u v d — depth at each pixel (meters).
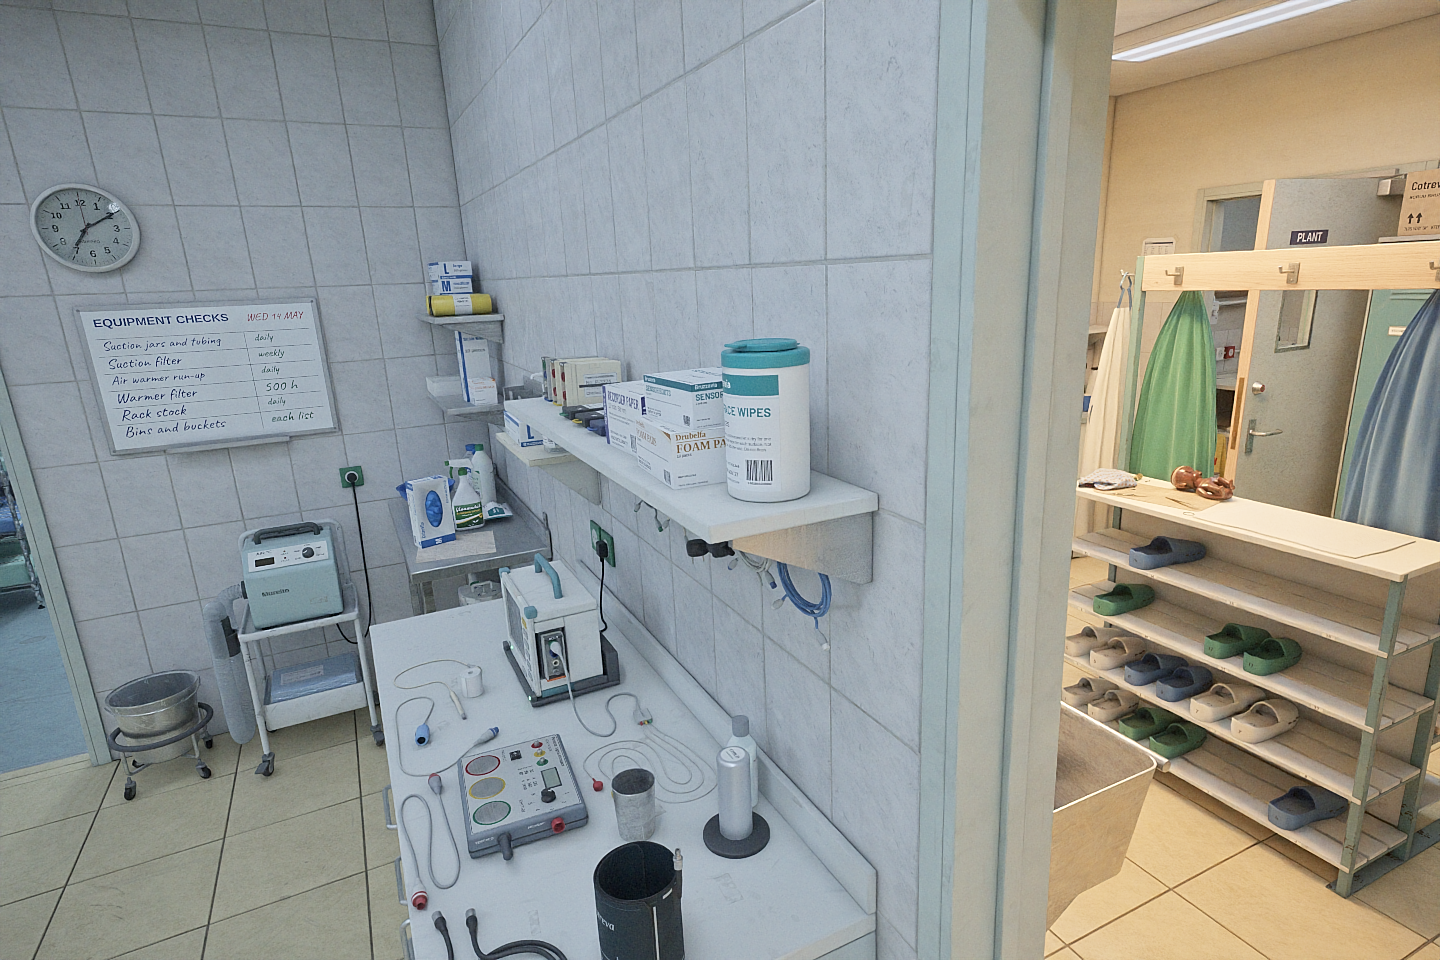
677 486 1.035
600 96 1.640
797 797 1.282
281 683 3.142
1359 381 3.525
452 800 1.426
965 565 0.846
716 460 1.049
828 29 0.933
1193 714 2.608
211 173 2.946
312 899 2.438
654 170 1.450
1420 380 2.220
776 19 1.027
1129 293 2.938
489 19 2.373
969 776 0.923
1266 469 3.644
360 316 3.260
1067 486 0.891
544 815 1.305
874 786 1.098
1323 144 3.909
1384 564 2.085
